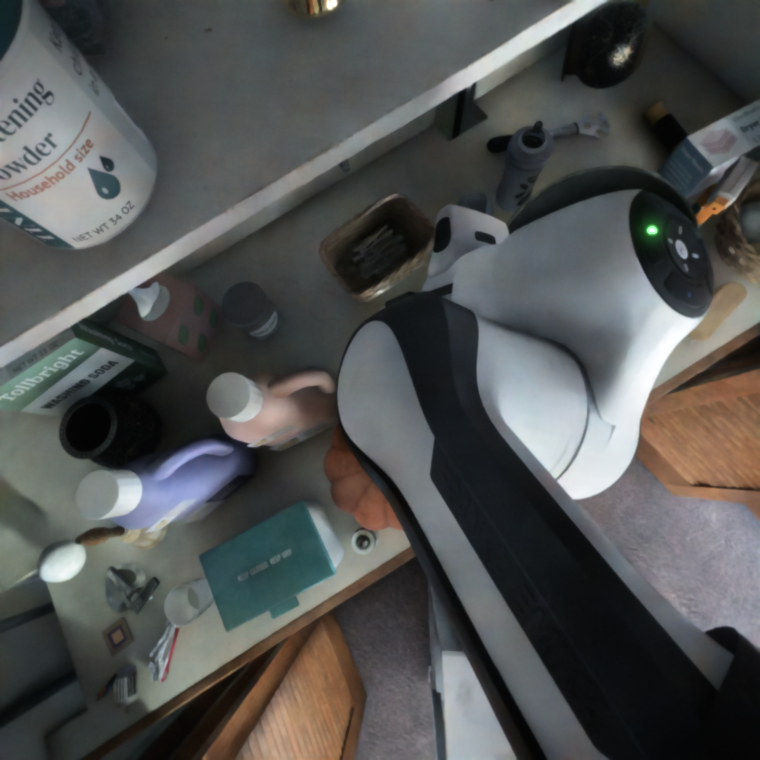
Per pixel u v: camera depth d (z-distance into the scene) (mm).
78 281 303
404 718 1396
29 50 211
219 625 687
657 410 1192
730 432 1013
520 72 873
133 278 309
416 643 1444
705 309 200
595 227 199
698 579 1395
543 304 227
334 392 659
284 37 335
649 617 102
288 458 739
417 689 1411
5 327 300
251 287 713
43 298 303
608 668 97
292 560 588
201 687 668
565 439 203
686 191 750
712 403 990
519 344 203
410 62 316
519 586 118
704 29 798
